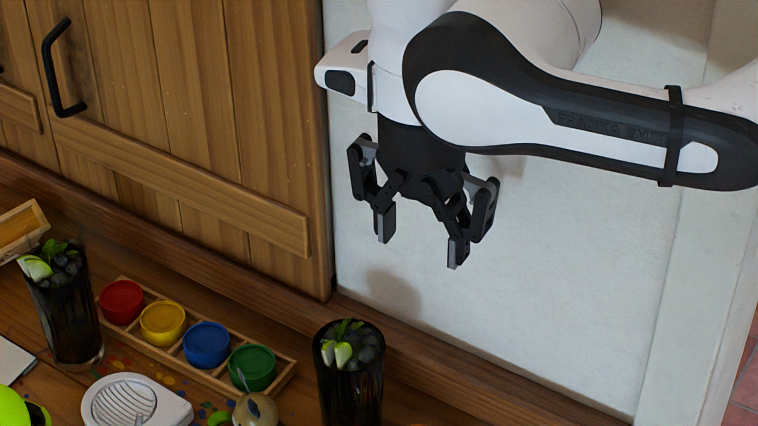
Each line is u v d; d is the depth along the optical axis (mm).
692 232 1017
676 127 759
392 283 1317
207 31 1199
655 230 1059
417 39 822
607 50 976
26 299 1500
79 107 1390
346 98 1188
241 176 1312
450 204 1057
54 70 1329
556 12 842
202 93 1262
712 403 1164
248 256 1390
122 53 1301
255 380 1357
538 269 1174
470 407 1282
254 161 1279
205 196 1351
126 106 1355
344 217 1298
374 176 1096
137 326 1445
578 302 1169
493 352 1288
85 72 1363
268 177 1281
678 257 1043
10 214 1477
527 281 1193
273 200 1296
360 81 971
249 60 1189
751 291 1104
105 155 1421
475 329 1283
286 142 1230
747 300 1102
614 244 1097
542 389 1264
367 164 1072
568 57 851
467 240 1076
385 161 1048
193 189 1357
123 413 1351
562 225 1121
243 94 1225
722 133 755
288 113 1202
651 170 790
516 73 787
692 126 759
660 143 772
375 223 1110
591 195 1079
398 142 987
